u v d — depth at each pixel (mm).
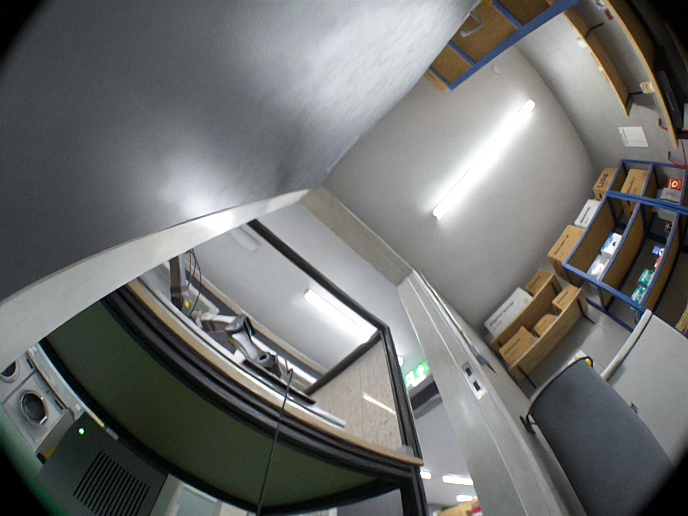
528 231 1949
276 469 516
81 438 199
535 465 333
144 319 352
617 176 1261
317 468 503
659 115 472
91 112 55
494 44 817
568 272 1526
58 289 113
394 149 1791
